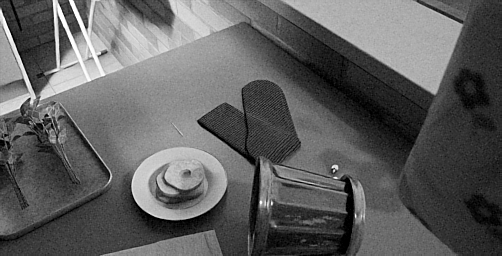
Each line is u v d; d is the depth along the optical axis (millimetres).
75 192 875
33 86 2615
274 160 880
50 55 2829
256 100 1011
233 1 1307
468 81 210
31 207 858
